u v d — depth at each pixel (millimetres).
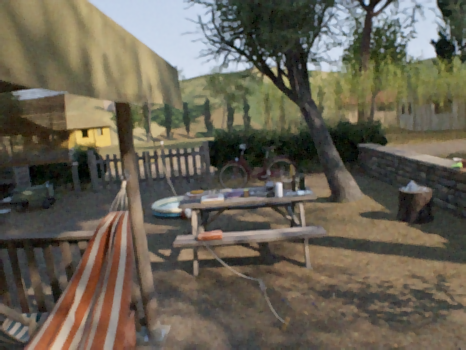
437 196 5365
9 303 2586
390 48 20363
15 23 666
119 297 1627
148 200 7668
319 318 2720
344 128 9357
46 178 9616
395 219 4919
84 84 986
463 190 4652
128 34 1455
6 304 2588
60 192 9353
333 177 6027
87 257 1809
